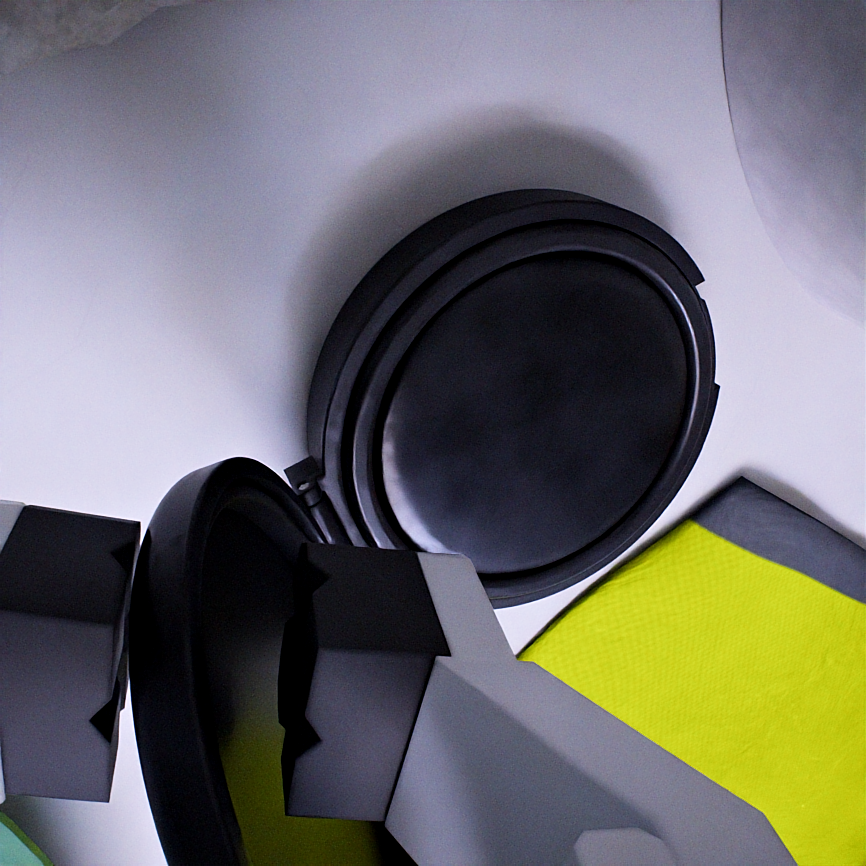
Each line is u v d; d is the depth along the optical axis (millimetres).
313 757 57
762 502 145
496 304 97
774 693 186
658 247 103
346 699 56
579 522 119
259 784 65
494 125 98
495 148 99
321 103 89
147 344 94
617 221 99
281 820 67
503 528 113
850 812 257
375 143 93
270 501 87
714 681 171
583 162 105
